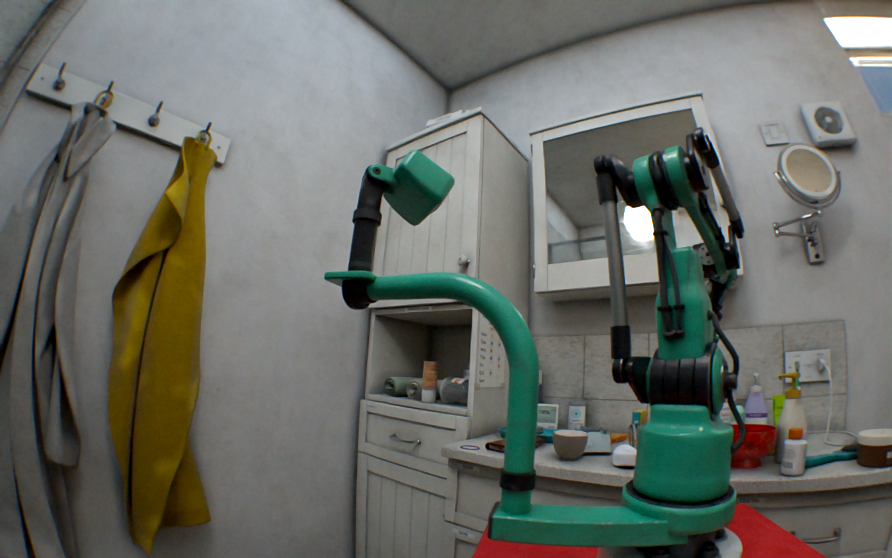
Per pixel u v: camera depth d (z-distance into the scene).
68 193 0.440
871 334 0.552
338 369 1.105
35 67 0.348
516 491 0.264
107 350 0.567
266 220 0.933
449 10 1.216
